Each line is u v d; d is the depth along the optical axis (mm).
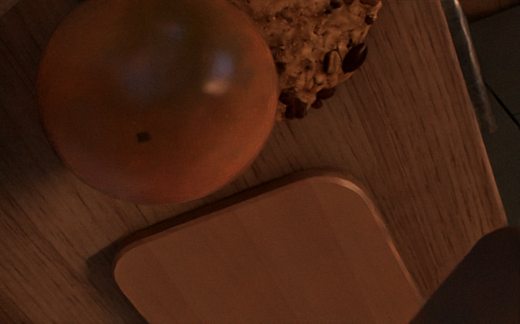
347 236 301
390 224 312
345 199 290
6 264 330
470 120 280
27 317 351
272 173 296
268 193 290
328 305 327
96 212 310
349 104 276
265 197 290
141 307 329
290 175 293
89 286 338
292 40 246
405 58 264
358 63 254
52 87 184
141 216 311
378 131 283
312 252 307
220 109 180
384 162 292
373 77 269
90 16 184
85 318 351
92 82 175
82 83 176
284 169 295
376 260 309
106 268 330
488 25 1043
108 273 332
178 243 305
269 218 296
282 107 265
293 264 312
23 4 253
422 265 326
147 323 352
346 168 294
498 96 850
